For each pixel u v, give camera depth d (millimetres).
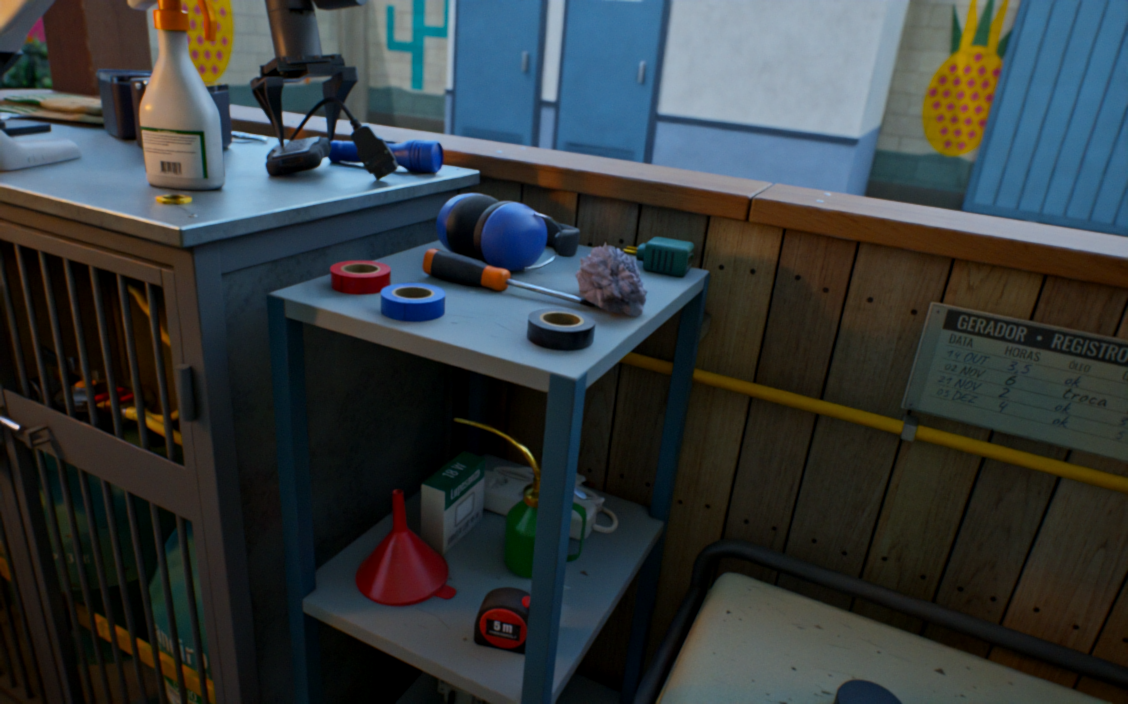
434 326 689
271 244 766
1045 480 904
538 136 6110
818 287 956
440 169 1019
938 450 951
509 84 6047
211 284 704
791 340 993
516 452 1259
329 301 729
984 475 935
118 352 1551
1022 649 849
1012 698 794
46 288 821
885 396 960
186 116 757
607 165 1091
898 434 967
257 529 863
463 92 6255
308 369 878
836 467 1018
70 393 873
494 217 827
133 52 1501
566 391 612
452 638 832
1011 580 959
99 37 1432
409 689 1219
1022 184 6743
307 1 878
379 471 1066
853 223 896
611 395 1143
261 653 921
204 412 742
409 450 1127
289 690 992
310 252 835
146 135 769
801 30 5015
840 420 996
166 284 711
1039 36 6355
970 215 953
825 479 1030
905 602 899
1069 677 963
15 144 817
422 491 945
